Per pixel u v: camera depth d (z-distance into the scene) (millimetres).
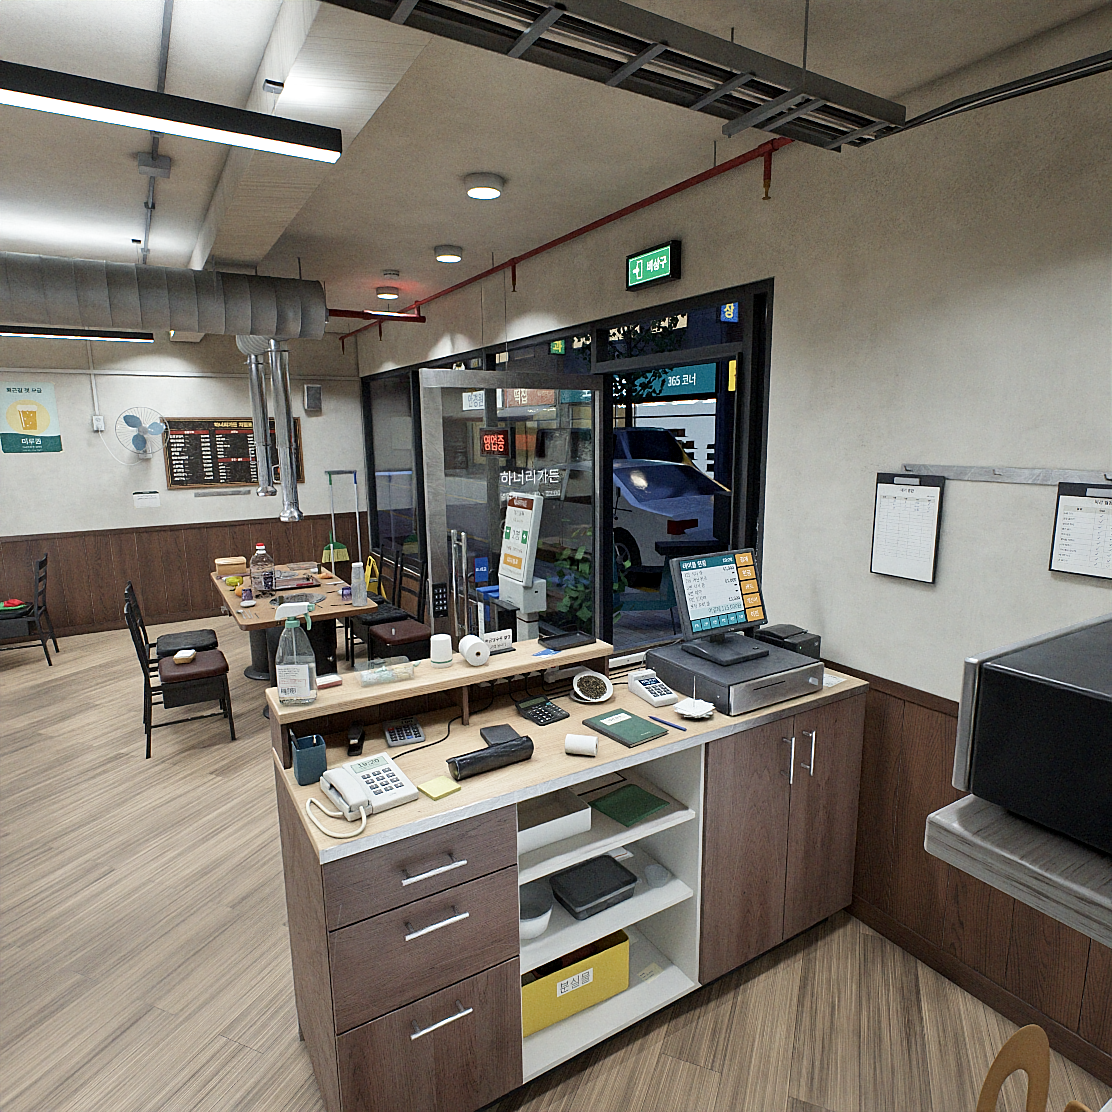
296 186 2427
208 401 6672
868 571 2417
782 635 2473
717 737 2023
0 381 5856
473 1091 1759
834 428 2474
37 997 2285
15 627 5431
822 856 2386
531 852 1892
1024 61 1859
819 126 1872
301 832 1660
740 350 2837
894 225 2210
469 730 2025
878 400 2319
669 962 2259
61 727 4388
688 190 2967
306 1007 1904
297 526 7265
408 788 1651
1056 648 345
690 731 2001
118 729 4349
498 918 1720
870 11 1715
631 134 2417
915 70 2003
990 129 1946
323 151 1761
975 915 2218
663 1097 1919
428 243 3797
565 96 2135
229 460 6830
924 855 2348
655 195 2757
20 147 2468
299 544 7302
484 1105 1884
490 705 2191
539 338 4176
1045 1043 720
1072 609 1895
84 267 3151
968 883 2227
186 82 2024
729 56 1523
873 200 2262
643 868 2238
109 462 6335
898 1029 2127
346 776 1638
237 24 1739
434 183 2875
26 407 5970
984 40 1850
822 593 2591
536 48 1470
